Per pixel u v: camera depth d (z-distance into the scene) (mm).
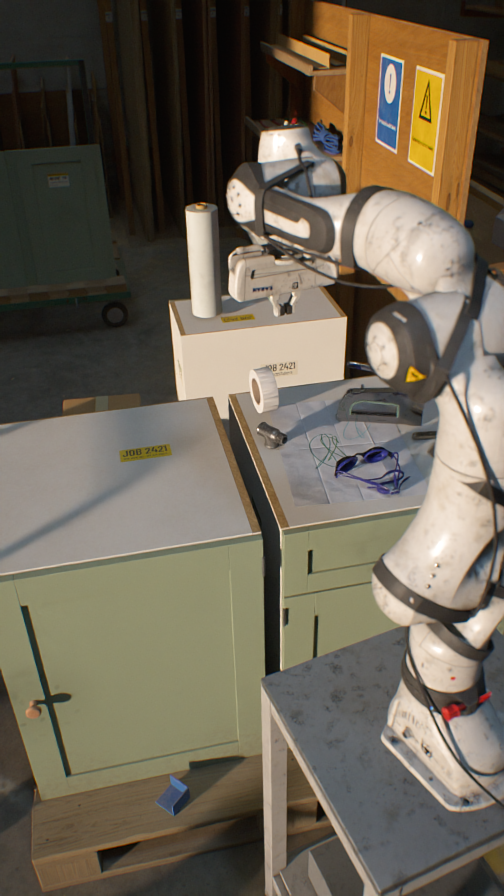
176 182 5525
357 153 3033
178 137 5186
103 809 1810
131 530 1552
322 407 1936
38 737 1701
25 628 1515
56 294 4126
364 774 1151
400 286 946
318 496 1632
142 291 4810
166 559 1497
